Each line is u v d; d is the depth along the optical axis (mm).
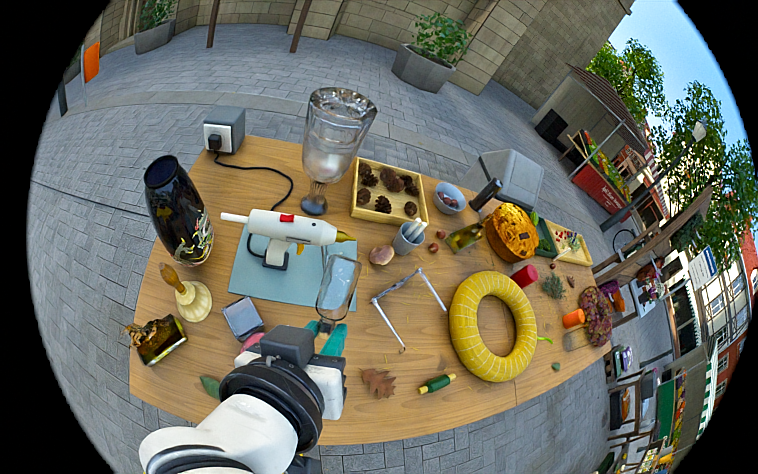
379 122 2396
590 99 4859
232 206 472
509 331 596
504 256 719
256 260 436
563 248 922
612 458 997
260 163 564
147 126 1186
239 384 105
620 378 1847
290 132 1817
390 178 675
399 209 661
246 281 406
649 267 940
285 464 73
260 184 533
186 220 255
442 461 923
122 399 352
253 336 317
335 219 570
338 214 581
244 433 67
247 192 506
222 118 451
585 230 3547
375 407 377
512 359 492
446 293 583
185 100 1520
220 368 300
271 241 372
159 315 282
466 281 576
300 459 112
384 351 449
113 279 650
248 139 589
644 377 1324
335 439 313
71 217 469
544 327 660
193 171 462
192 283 339
